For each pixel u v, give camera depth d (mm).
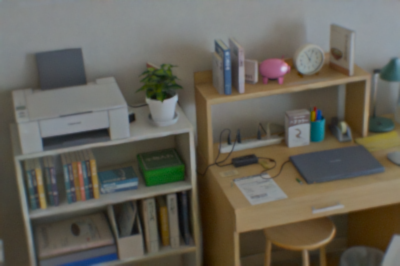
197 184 3502
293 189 3019
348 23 3367
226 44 3250
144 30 3125
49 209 3005
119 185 3090
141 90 3025
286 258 3813
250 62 3179
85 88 3029
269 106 3434
